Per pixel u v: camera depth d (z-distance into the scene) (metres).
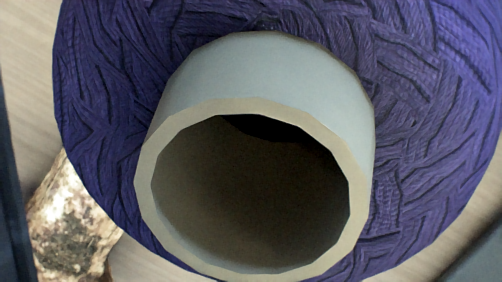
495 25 0.118
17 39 0.320
